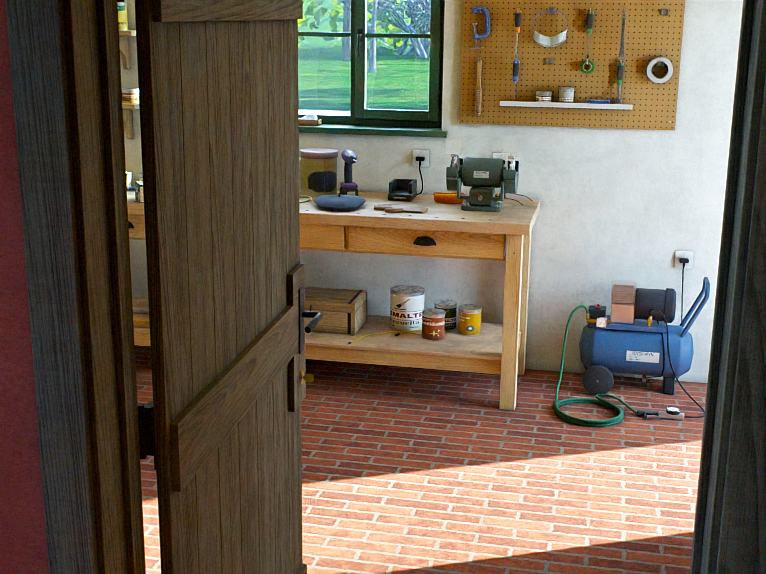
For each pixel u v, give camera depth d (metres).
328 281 5.534
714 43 4.849
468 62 5.084
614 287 4.992
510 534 3.699
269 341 2.415
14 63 1.537
